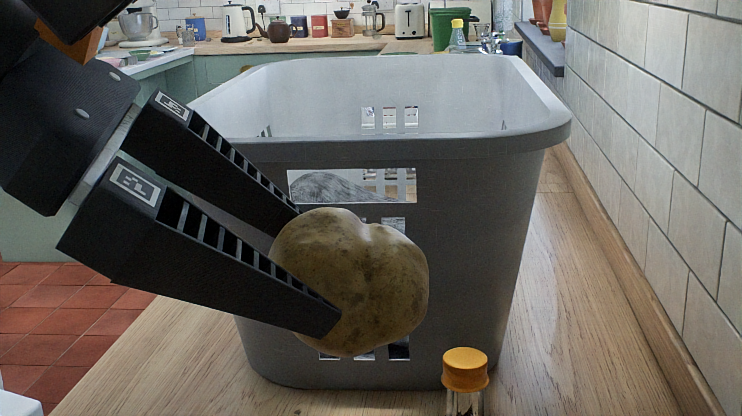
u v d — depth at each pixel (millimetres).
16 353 2697
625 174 925
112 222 250
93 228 250
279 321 304
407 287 325
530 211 680
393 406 697
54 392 2431
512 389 716
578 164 1303
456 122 1120
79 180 263
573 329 827
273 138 602
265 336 710
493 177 614
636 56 867
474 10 4242
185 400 721
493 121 1069
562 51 1707
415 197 1321
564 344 796
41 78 280
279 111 1088
